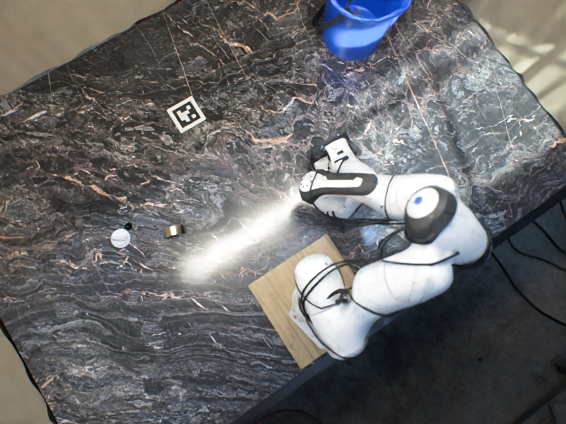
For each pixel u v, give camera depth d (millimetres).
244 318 1312
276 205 1377
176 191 1371
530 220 1407
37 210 1342
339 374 2020
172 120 1410
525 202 1413
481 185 1417
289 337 1294
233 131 1413
